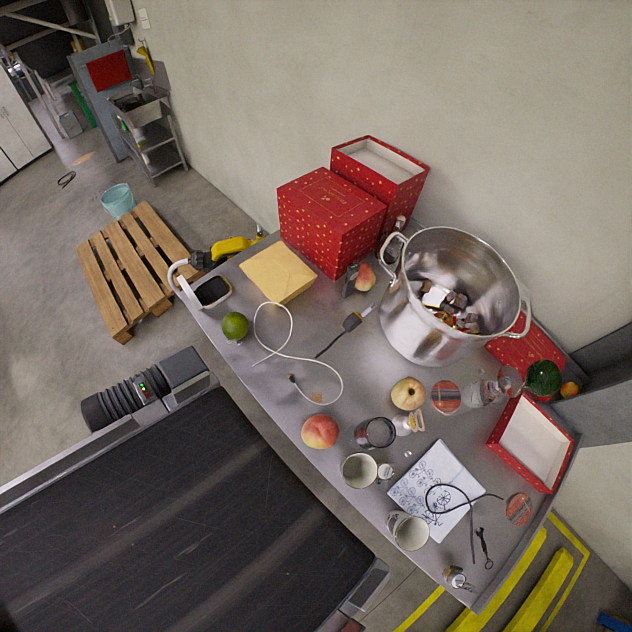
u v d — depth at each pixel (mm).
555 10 243
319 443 527
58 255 1976
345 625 309
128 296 1640
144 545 315
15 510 248
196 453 453
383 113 747
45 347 1554
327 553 399
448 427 609
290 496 455
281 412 613
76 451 330
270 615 300
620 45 206
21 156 2710
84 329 1652
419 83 589
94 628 194
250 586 326
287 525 417
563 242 567
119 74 1878
